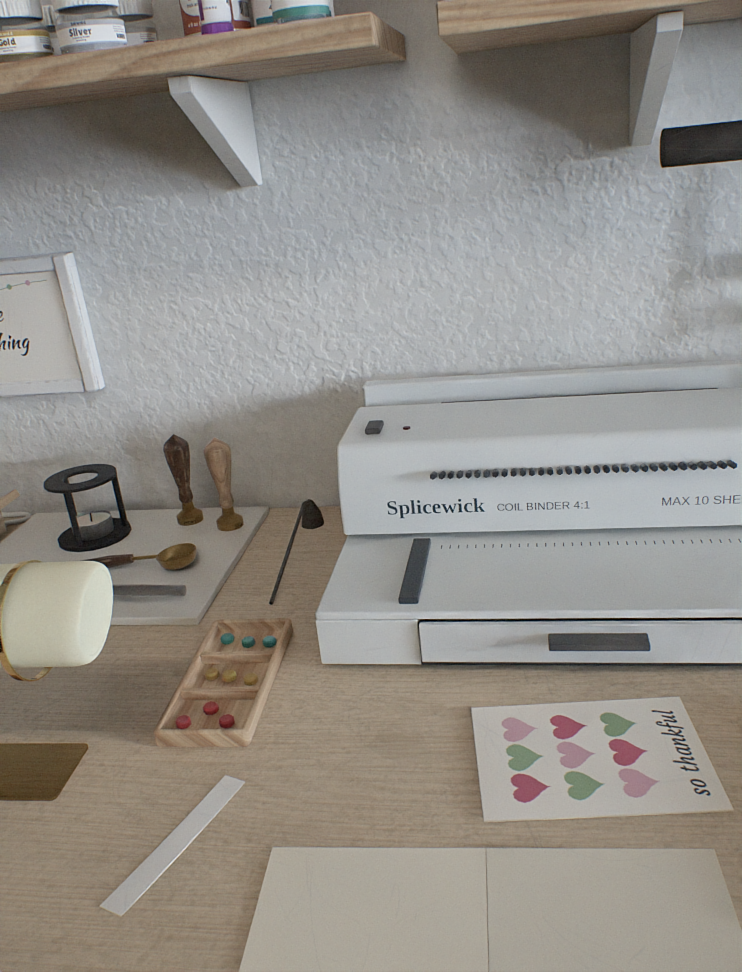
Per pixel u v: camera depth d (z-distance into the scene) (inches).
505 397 29.20
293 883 16.63
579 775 18.51
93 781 20.07
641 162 27.59
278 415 33.02
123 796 19.49
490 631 21.72
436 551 25.06
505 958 14.68
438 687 22.05
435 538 25.85
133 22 28.30
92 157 30.25
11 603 17.94
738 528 24.44
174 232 30.84
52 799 19.58
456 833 17.46
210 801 18.99
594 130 27.43
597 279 29.21
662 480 23.94
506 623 21.66
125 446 34.59
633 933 14.87
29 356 33.08
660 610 20.96
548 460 24.46
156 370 33.07
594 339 30.02
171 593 26.66
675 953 14.44
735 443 23.53
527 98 27.37
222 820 18.47
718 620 20.81
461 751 19.72
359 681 22.65
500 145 28.04
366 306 30.81
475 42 23.70
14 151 30.60
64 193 30.91
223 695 22.18
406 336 31.02
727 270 28.46
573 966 14.41
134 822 18.69
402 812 18.15
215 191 30.05
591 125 27.39
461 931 15.26
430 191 28.93
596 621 21.32
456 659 22.21
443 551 25.01
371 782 19.08
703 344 29.51
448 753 19.70
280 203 29.86
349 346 31.50
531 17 20.67
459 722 20.68
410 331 30.92
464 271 29.80
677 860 16.20
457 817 17.86
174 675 23.80
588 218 28.49
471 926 15.33
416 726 20.70
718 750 18.88
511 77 27.21
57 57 22.73
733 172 27.29
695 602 21.10
